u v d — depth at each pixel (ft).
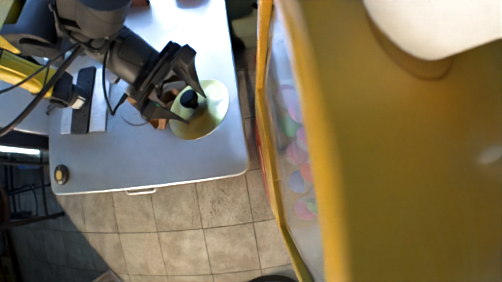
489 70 0.319
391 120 0.310
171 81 1.593
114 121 1.651
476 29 0.174
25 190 3.157
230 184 3.871
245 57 4.198
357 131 0.310
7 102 1.271
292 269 3.611
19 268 3.611
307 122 0.354
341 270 0.288
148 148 1.611
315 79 0.327
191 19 1.760
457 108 0.309
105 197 3.888
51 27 0.508
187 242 3.737
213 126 1.073
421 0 0.210
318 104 0.324
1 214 2.415
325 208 0.320
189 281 3.620
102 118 1.622
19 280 3.549
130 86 0.783
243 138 1.601
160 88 1.548
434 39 0.251
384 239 0.285
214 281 3.614
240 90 4.105
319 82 0.324
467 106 0.309
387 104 0.314
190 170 1.579
